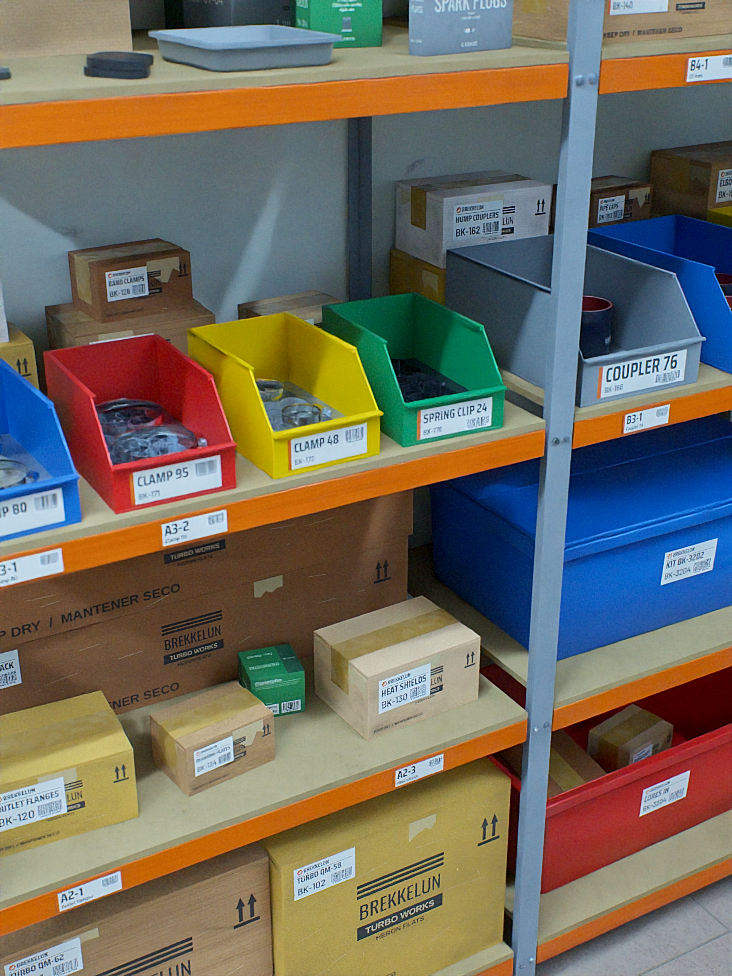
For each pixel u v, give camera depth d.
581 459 2.208
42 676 1.827
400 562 2.085
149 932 1.776
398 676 1.839
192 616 1.919
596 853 2.263
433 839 1.956
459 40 1.513
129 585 1.836
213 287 2.021
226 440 1.516
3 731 1.693
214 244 1.995
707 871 2.316
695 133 2.402
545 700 1.923
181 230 1.959
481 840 2.013
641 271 1.908
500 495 2.075
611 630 2.075
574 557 1.936
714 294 1.882
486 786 1.979
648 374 1.802
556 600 1.856
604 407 1.769
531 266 2.069
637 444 2.268
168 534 1.489
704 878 2.319
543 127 2.225
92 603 1.815
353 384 1.632
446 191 2.008
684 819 2.367
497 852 2.044
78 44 1.508
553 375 1.695
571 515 2.007
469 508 2.087
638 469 2.168
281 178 2.011
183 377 1.603
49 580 1.766
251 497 1.531
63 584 1.780
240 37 1.508
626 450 2.243
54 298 1.898
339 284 2.134
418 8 1.474
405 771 1.831
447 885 2.012
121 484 1.451
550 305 1.698
